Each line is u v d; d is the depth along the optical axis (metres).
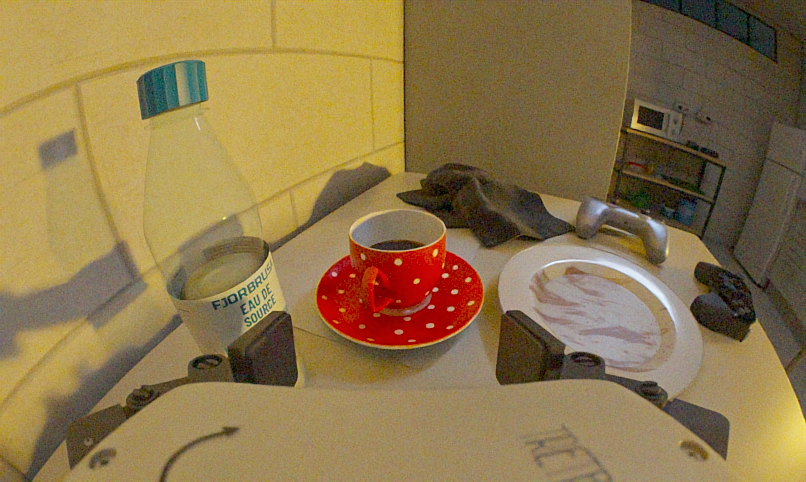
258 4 0.230
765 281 1.370
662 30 1.409
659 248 0.329
